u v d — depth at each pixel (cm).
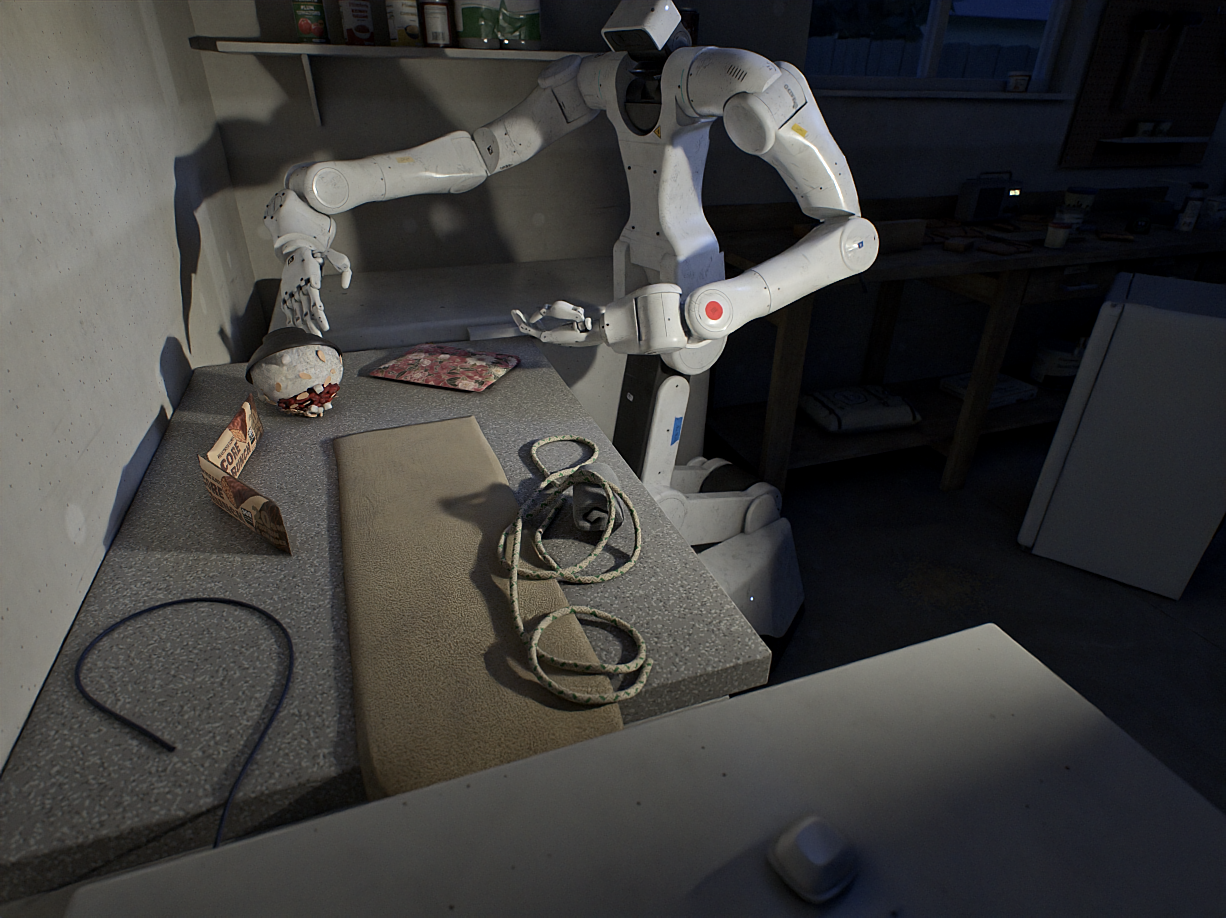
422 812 41.2
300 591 68.0
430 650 59.9
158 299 106.2
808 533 237.4
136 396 90.0
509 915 36.2
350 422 101.7
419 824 40.5
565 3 197.1
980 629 55.9
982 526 242.7
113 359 84.2
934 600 207.1
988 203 259.5
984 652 53.6
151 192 111.8
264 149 188.6
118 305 88.9
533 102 131.8
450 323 162.3
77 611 65.2
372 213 205.1
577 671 57.2
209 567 71.1
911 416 257.2
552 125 133.5
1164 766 44.8
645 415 143.8
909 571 219.5
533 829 40.4
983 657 53.1
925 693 49.9
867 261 113.9
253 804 49.0
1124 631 196.4
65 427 68.9
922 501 256.9
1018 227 251.2
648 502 83.4
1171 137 282.8
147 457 90.4
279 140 188.8
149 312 100.9
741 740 46.1
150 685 57.2
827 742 46.0
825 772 44.0
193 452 92.9
